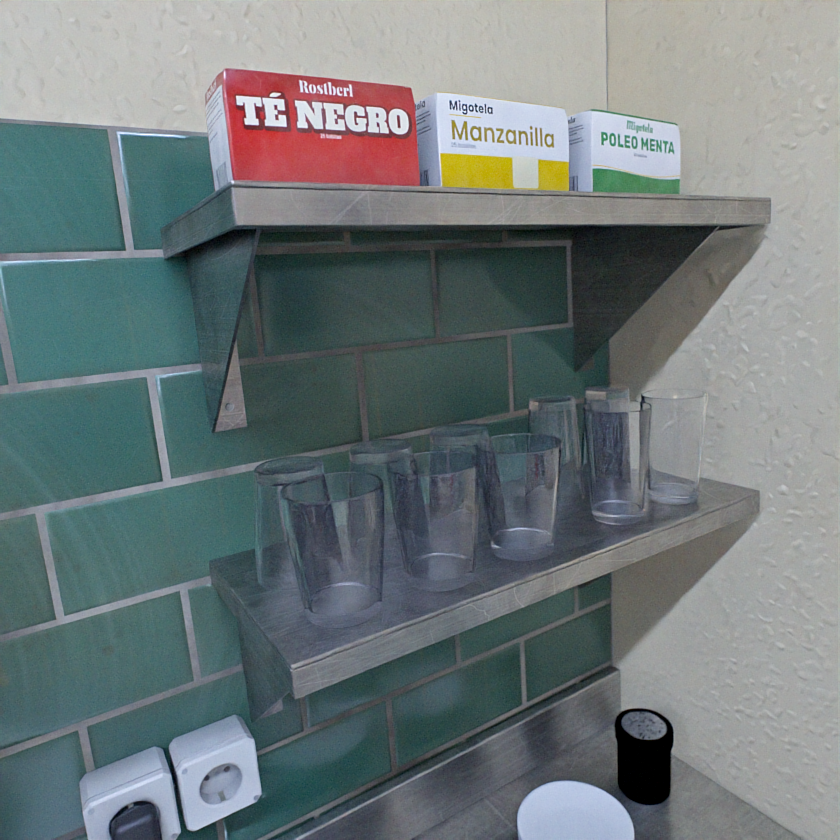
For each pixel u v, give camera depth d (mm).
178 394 565
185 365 566
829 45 574
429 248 682
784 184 626
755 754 760
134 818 530
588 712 893
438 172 485
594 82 772
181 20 527
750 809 762
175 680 598
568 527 615
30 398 506
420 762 770
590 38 760
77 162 501
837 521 636
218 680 620
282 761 669
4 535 509
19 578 518
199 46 537
